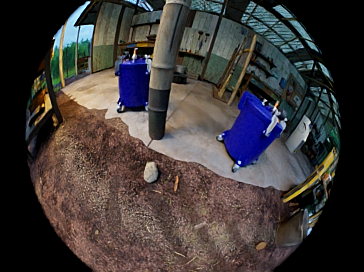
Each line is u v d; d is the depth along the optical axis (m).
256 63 1.569
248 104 0.427
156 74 0.332
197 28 1.621
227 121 1.010
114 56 2.060
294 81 1.205
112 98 0.813
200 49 2.018
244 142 0.465
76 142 0.357
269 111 0.386
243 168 0.572
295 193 0.265
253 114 0.394
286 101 1.772
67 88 0.829
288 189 0.449
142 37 2.032
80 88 0.881
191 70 2.507
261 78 1.883
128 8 0.930
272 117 0.314
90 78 1.298
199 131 0.747
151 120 0.487
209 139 0.707
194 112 0.947
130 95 0.607
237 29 1.277
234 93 1.316
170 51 0.275
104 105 0.699
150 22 1.524
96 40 1.019
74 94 0.723
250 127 0.419
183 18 0.187
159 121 0.491
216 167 0.538
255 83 1.645
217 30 1.511
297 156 1.122
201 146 0.636
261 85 1.600
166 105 0.457
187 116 0.861
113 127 0.559
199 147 0.625
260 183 0.493
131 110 0.735
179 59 2.377
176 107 0.934
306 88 0.963
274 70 1.514
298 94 1.338
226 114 1.148
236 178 0.503
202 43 1.886
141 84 0.597
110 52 1.800
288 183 0.507
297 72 0.984
